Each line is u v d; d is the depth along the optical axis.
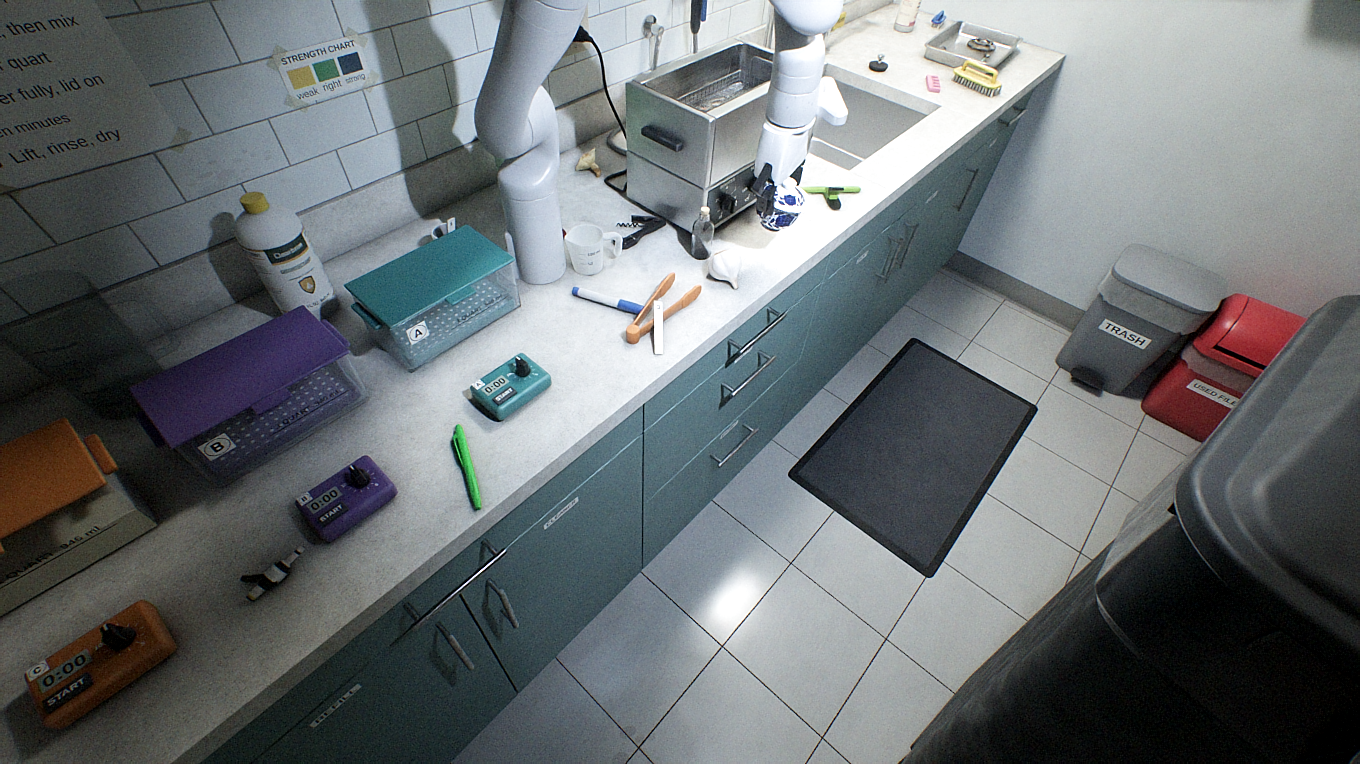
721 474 1.645
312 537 0.751
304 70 0.919
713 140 1.036
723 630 1.576
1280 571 0.489
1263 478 0.536
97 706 0.624
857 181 1.367
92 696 0.609
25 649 0.657
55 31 0.719
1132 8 1.784
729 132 1.056
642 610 1.599
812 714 1.454
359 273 1.080
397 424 0.870
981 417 2.082
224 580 0.711
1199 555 0.520
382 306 0.876
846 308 1.706
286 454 0.828
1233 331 1.822
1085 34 1.884
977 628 1.610
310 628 0.681
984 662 1.453
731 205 1.157
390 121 1.060
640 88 1.066
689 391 1.171
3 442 0.820
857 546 1.750
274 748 0.771
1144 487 1.932
